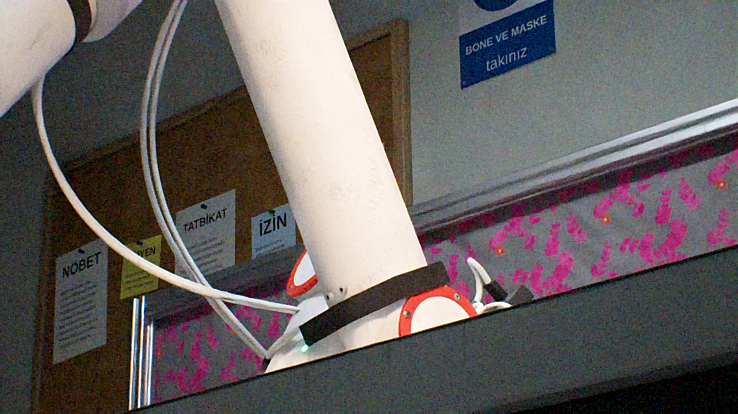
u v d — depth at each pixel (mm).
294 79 1142
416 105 2583
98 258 3000
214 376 2303
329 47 1155
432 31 2606
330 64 1151
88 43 3246
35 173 3241
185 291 2360
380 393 510
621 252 1907
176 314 2394
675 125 1871
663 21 2302
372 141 1154
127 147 3034
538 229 1997
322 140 1138
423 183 2525
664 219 1880
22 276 3171
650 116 2270
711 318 440
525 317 481
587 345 464
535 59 2438
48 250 3106
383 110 2609
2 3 1156
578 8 2414
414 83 2600
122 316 2906
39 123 1266
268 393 542
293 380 536
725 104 1835
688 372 452
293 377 537
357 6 2742
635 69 2311
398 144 2553
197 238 2826
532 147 2398
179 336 2376
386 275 1129
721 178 1846
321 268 1147
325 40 1154
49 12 1180
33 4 1171
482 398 483
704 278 445
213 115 2894
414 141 2563
